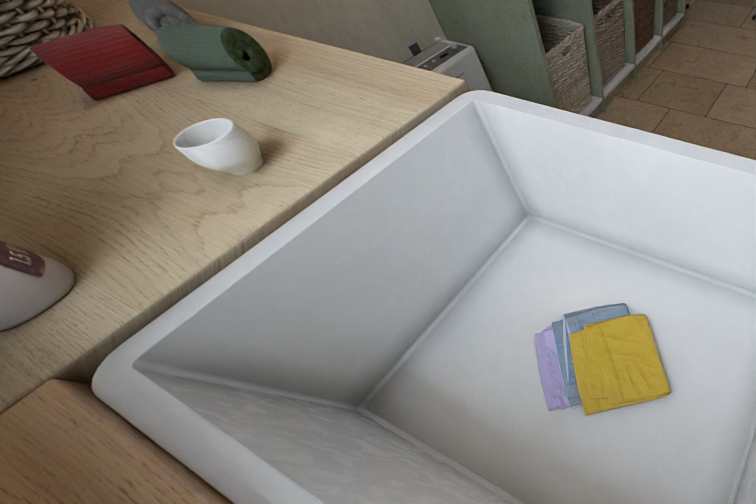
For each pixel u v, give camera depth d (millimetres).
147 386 255
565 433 445
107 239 319
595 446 436
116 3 622
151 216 334
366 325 432
